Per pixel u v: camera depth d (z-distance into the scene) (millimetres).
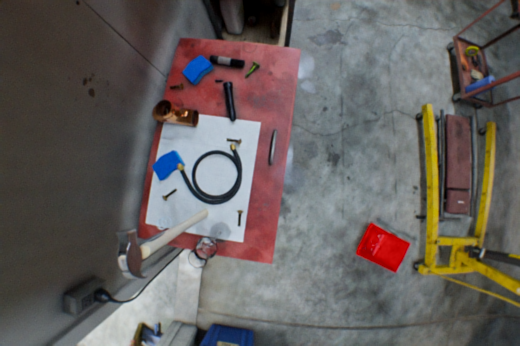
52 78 271
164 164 581
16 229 228
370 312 1347
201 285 1379
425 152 1503
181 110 570
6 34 191
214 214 589
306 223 1439
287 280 1386
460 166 1396
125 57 448
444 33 1653
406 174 1481
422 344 1291
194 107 632
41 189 275
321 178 1479
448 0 1718
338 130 1524
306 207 1453
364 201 1457
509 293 1328
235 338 1211
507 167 1484
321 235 1427
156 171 578
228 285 1381
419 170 1485
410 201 1455
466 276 1365
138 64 503
